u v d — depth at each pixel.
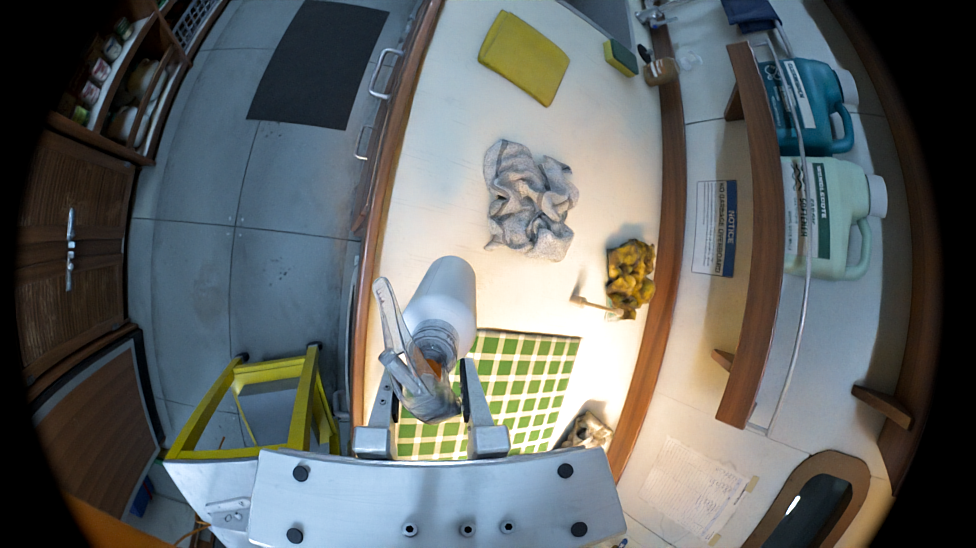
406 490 0.081
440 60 0.329
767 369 0.351
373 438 0.098
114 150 0.316
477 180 0.385
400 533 0.069
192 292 0.813
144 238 0.645
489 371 0.436
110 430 0.293
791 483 0.218
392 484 0.082
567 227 0.431
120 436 0.346
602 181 0.497
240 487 0.366
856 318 0.177
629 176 0.535
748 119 0.282
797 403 0.272
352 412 0.328
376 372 0.359
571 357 0.516
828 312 0.241
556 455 0.098
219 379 0.686
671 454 0.503
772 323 0.269
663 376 0.573
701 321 0.507
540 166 0.402
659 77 0.501
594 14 0.607
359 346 0.322
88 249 0.302
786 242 0.267
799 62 0.151
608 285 0.540
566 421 0.548
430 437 0.406
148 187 0.614
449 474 0.088
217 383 0.658
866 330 0.150
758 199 0.292
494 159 0.384
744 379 0.298
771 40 0.230
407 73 0.293
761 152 0.274
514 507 0.081
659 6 0.446
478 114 0.370
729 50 0.270
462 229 0.386
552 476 0.091
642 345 0.627
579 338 0.519
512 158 0.380
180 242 0.757
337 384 1.173
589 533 0.073
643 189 0.564
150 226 0.656
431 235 0.368
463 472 0.089
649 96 0.557
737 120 0.400
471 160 0.377
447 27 0.321
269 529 0.057
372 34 0.967
